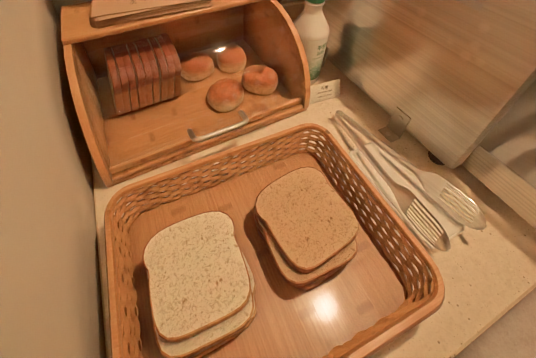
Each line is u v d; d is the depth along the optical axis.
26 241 0.227
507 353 0.936
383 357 0.309
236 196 0.436
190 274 0.319
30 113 0.305
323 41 0.561
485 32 0.354
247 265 0.347
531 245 0.391
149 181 0.393
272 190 0.391
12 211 0.219
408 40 0.455
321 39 0.554
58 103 0.411
